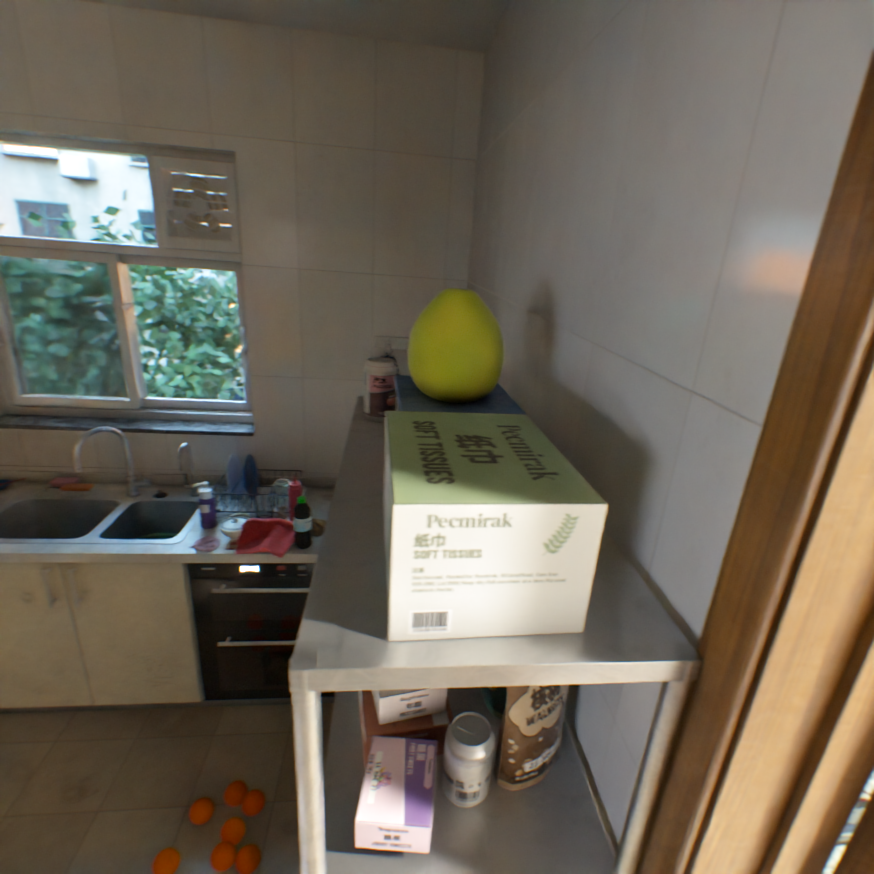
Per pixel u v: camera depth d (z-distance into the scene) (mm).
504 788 750
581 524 473
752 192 466
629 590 594
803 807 488
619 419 724
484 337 766
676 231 590
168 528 2319
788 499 397
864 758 491
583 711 826
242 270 2246
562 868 657
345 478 818
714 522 507
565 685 764
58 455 2337
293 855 1782
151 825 1838
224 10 1771
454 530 456
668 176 611
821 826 523
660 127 633
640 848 591
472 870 648
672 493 584
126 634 2047
